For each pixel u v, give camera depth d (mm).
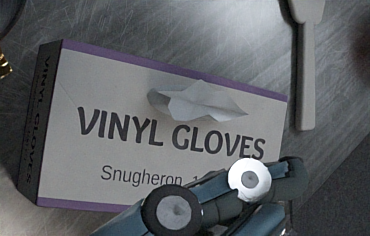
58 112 354
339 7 617
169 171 412
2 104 389
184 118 391
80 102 364
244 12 526
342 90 628
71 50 357
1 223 393
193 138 423
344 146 638
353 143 649
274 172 202
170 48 477
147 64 394
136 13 454
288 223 223
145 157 398
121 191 388
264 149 470
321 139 610
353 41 637
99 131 374
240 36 525
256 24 537
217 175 203
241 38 526
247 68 533
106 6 436
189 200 185
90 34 430
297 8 553
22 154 395
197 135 425
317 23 575
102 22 435
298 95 571
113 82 378
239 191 193
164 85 402
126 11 448
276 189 199
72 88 359
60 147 357
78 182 367
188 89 390
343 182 1997
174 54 480
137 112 392
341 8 620
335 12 613
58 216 423
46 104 360
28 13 396
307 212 1880
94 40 432
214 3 503
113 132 381
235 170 196
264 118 468
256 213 209
